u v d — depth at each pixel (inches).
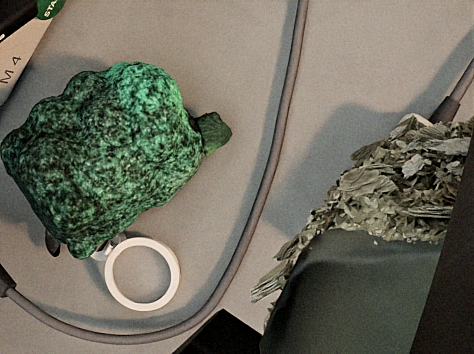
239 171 13.24
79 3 14.99
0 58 14.24
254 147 13.15
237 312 13.06
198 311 13.15
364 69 12.35
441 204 2.59
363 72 12.36
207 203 13.47
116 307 14.15
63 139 12.28
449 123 3.39
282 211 12.83
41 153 12.01
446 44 11.73
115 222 12.68
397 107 12.05
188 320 13.15
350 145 12.38
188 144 12.56
